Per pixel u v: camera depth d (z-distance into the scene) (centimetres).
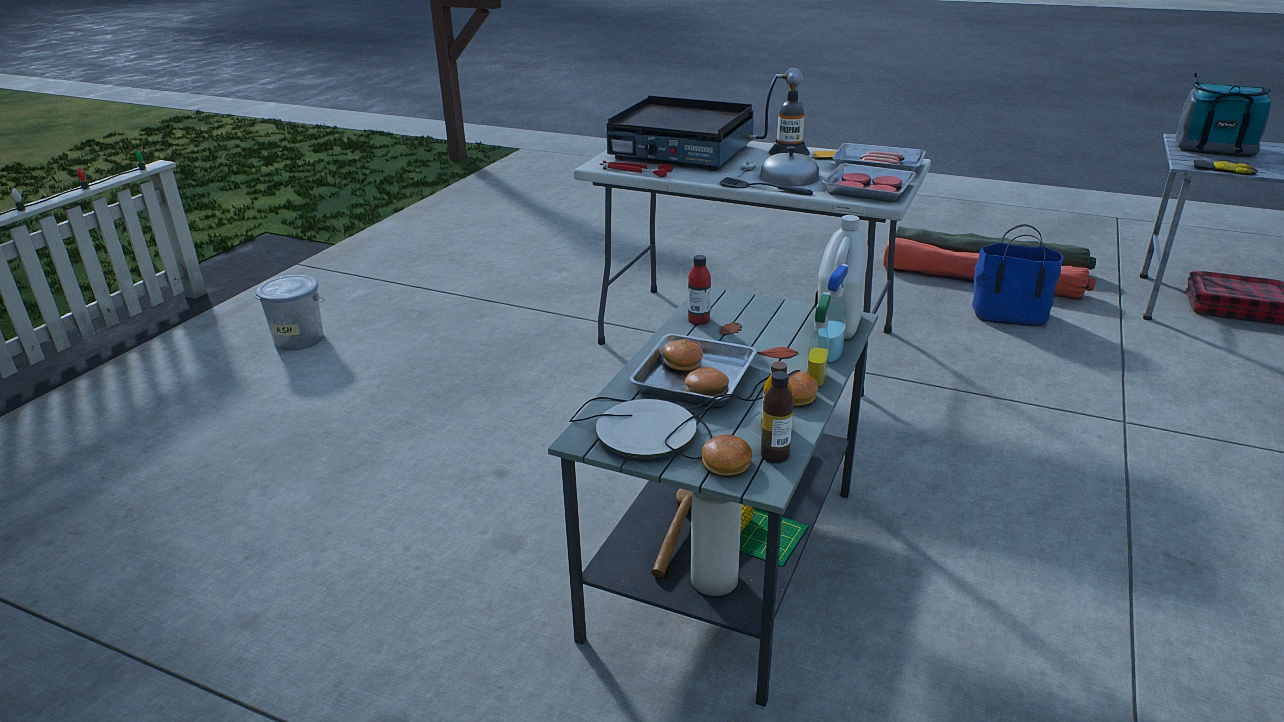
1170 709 209.0
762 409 200.4
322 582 250.9
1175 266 429.8
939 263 418.4
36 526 274.4
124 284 385.8
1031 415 318.7
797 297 407.0
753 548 228.3
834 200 300.6
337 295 417.4
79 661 227.4
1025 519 269.3
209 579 252.7
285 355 367.3
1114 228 474.1
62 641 233.4
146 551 263.5
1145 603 238.5
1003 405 324.8
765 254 451.5
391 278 433.4
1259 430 308.1
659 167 330.7
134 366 361.4
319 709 213.2
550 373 350.7
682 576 220.2
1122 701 211.2
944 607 238.5
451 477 292.6
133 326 395.6
